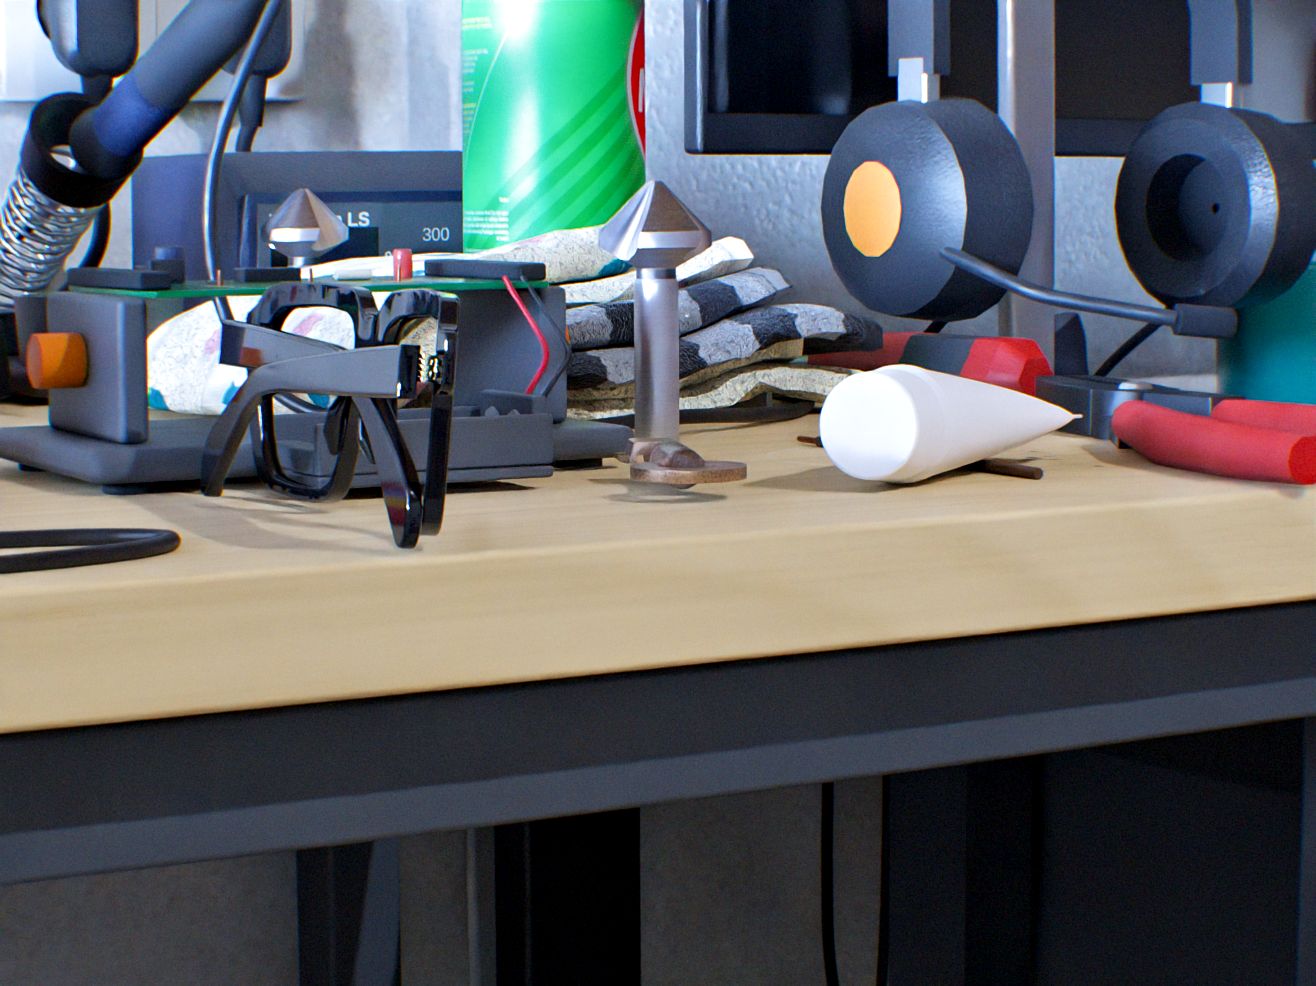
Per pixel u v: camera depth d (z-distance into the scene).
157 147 1.322
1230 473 0.741
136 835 0.603
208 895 1.366
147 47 1.303
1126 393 0.859
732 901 1.517
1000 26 1.215
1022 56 1.214
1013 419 0.758
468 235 1.102
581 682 0.655
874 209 1.148
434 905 1.428
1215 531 0.711
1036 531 0.682
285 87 1.339
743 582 0.641
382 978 1.337
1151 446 0.777
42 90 1.279
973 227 1.119
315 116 1.360
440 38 1.390
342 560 0.594
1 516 0.678
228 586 0.579
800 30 1.286
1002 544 0.677
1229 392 1.338
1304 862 0.811
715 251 0.941
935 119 1.130
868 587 0.659
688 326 0.923
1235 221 1.207
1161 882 1.107
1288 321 1.312
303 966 1.348
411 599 0.600
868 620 0.660
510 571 0.612
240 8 0.967
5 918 1.315
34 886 1.321
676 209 0.824
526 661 0.615
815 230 1.509
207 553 0.607
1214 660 0.751
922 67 1.147
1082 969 1.148
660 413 0.831
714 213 1.477
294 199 1.056
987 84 1.341
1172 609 0.706
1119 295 1.615
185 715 0.609
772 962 1.534
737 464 0.707
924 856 1.229
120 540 0.619
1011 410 0.758
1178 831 1.098
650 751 0.666
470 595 0.607
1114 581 0.695
